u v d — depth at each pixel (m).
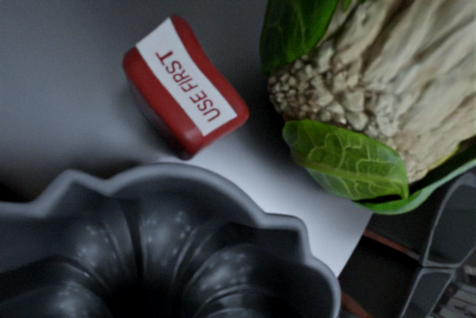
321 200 0.210
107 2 0.101
